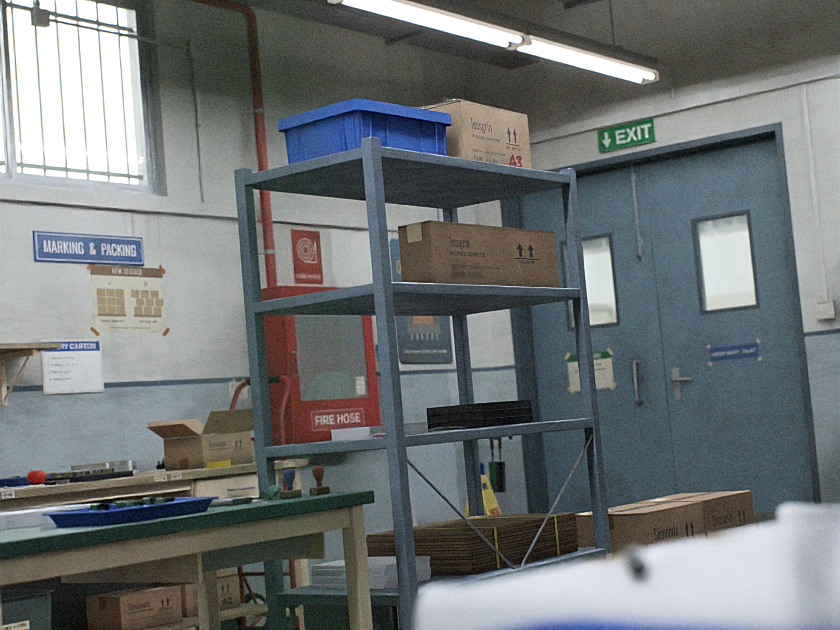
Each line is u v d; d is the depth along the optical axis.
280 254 0.113
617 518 4.596
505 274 4.025
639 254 8.176
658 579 1.038
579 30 8.301
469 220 8.624
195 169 6.902
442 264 3.800
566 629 0.899
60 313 6.180
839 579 0.950
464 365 4.531
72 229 6.282
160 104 6.780
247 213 0.112
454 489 8.205
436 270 3.777
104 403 6.310
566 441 8.509
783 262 7.688
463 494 8.266
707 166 7.964
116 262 6.441
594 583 1.049
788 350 7.667
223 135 0.112
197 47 6.950
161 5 6.851
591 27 8.252
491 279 3.969
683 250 8.050
